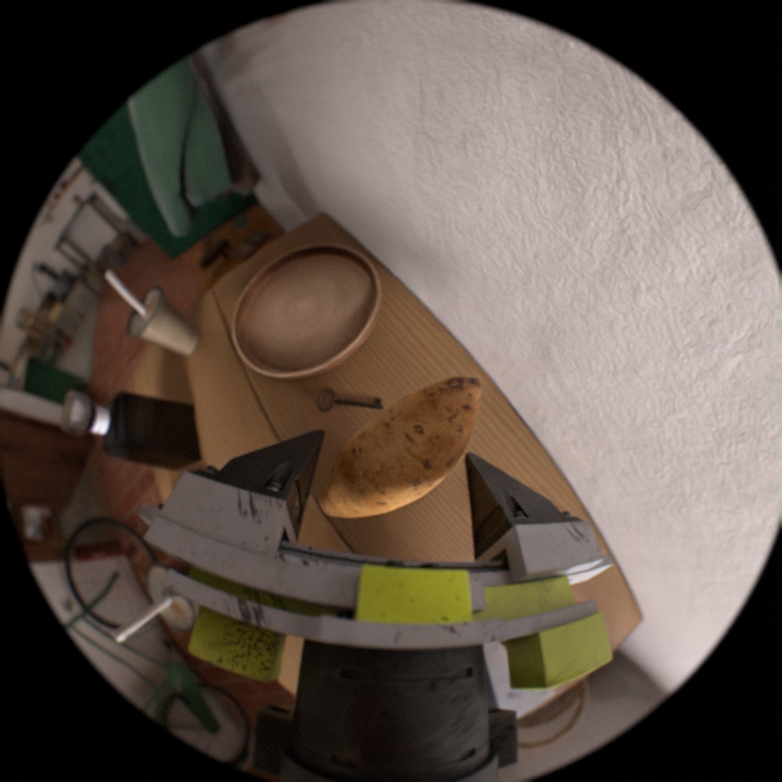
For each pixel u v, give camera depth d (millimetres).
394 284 310
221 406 285
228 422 279
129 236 1828
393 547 236
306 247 313
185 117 182
